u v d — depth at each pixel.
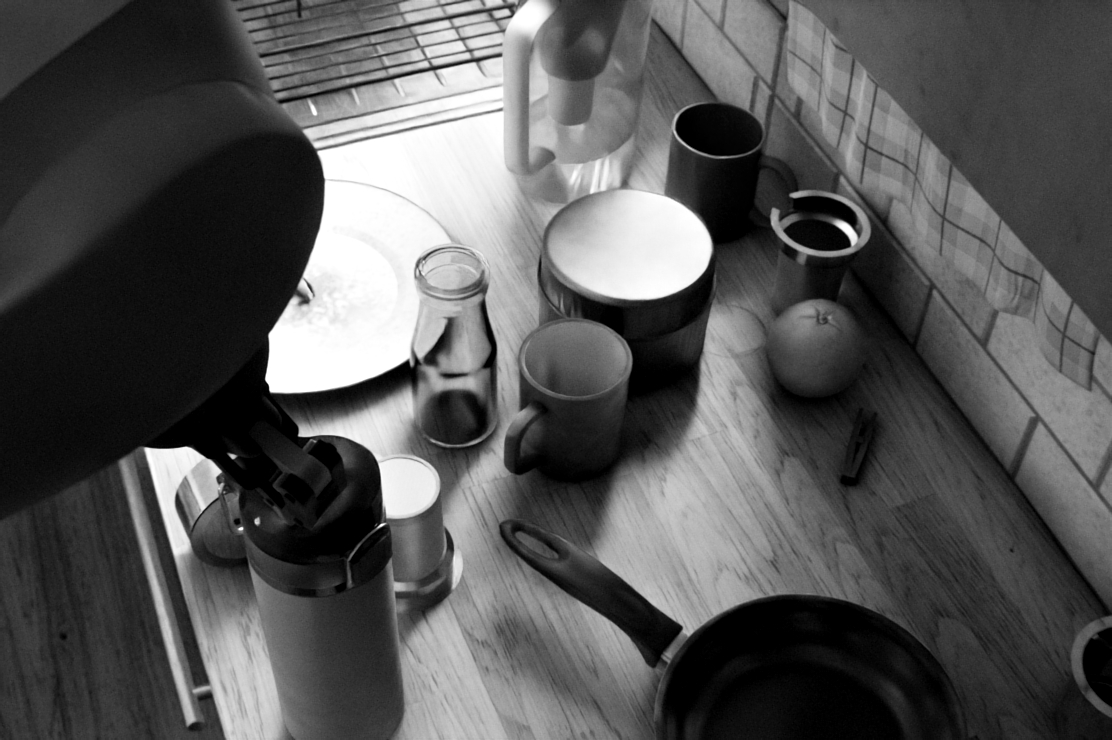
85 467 0.346
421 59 1.424
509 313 1.204
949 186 0.943
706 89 1.433
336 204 1.270
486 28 1.503
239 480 0.575
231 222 0.334
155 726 1.921
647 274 1.094
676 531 1.054
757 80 1.329
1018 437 1.067
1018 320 1.030
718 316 1.210
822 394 1.121
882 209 1.174
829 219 1.192
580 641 0.986
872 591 1.021
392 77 1.402
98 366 0.322
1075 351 0.870
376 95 1.416
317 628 0.787
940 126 0.475
